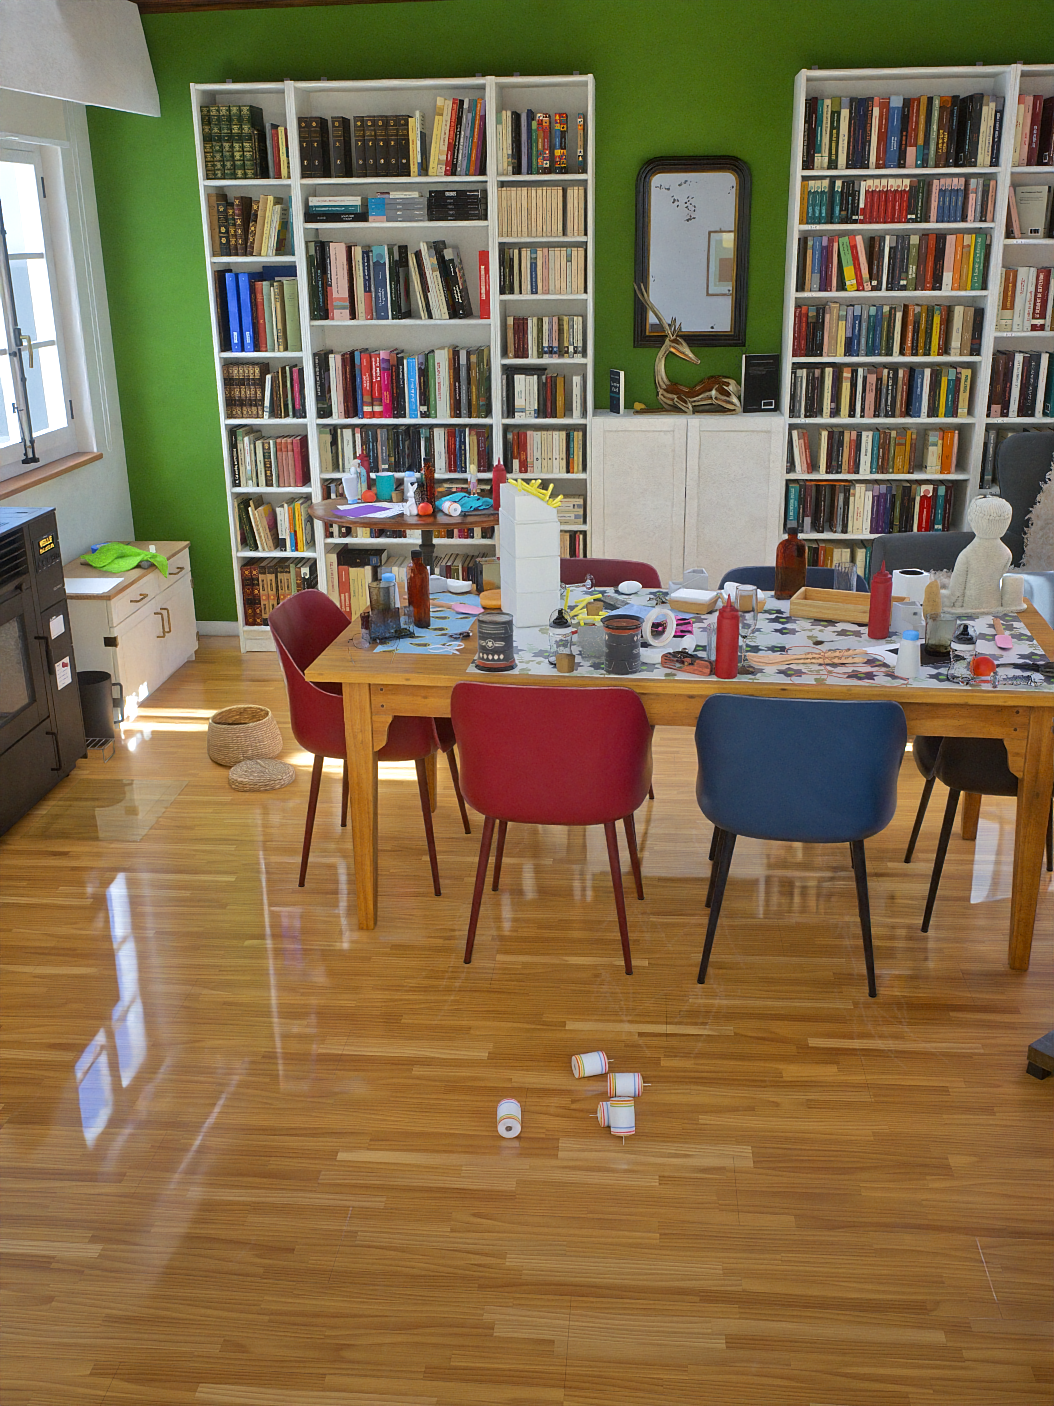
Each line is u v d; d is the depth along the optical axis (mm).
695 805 4433
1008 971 3424
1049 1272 2440
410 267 5732
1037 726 3202
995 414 5505
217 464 6105
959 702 3170
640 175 5483
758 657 3380
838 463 5627
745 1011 3265
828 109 5178
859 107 5163
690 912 3741
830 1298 2388
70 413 5723
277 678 5754
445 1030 3204
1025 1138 2799
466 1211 2611
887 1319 2340
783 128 5436
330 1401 2191
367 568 5940
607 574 4328
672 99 5434
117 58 5142
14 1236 2562
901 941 3575
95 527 5808
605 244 5644
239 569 6003
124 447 6115
